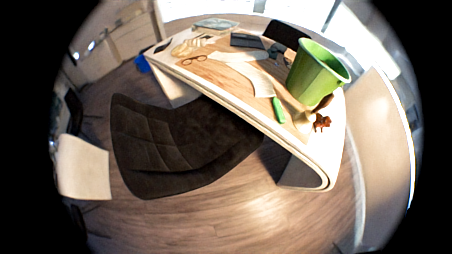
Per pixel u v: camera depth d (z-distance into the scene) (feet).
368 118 2.801
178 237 2.265
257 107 1.179
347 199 3.015
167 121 1.813
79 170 1.028
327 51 0.936
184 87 3.127
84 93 3.699
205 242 2.328
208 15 4.684
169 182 0.907
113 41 2.902
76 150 1.063
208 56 1.411
